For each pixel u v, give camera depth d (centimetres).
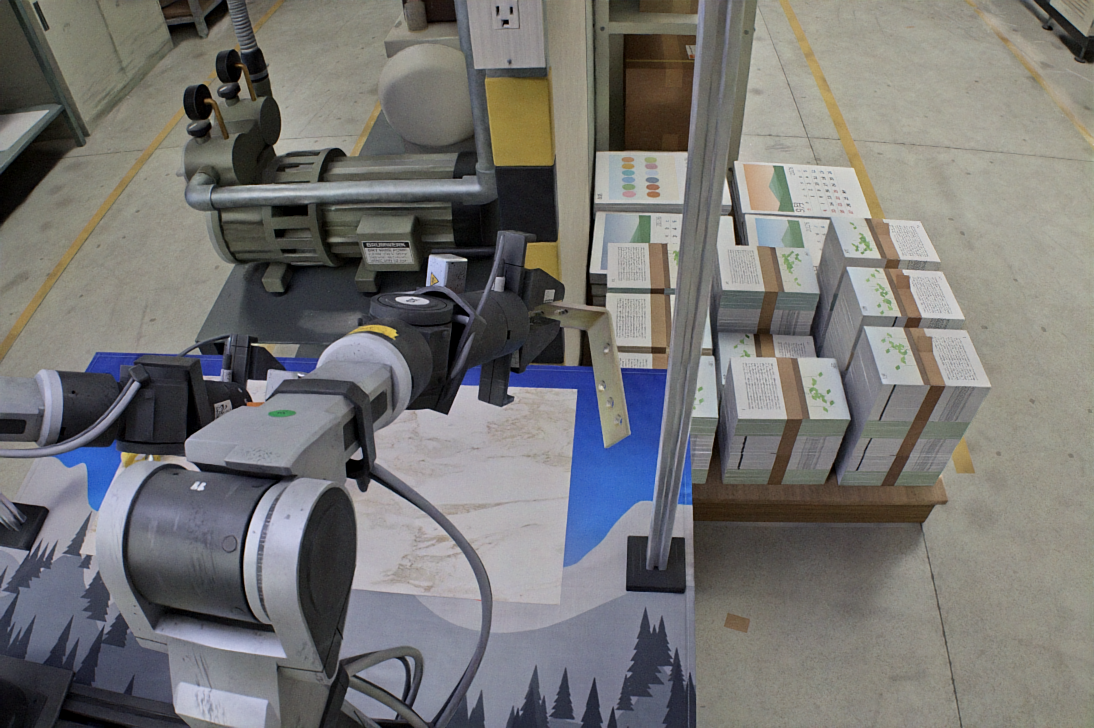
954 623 139.2
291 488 27.2
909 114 273.8
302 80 313.9
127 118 306.7
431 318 49.2
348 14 365.1
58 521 81.0
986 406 176.0
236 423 31.5
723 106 36.1
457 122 166.7
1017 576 144.6
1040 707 125.3
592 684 67.3
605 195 199.3
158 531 26.2
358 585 75.0
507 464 84.5
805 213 195.4
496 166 83.1
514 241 61.0
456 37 158.6
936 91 287.5
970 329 194.2
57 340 209.1
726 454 148.5
